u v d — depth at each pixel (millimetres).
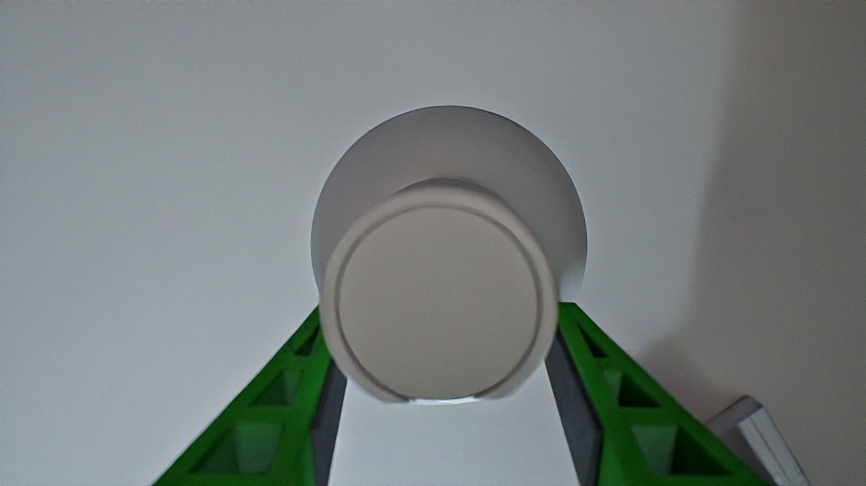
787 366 386
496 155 96
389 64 355
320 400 72
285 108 353
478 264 66
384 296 67
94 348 355
